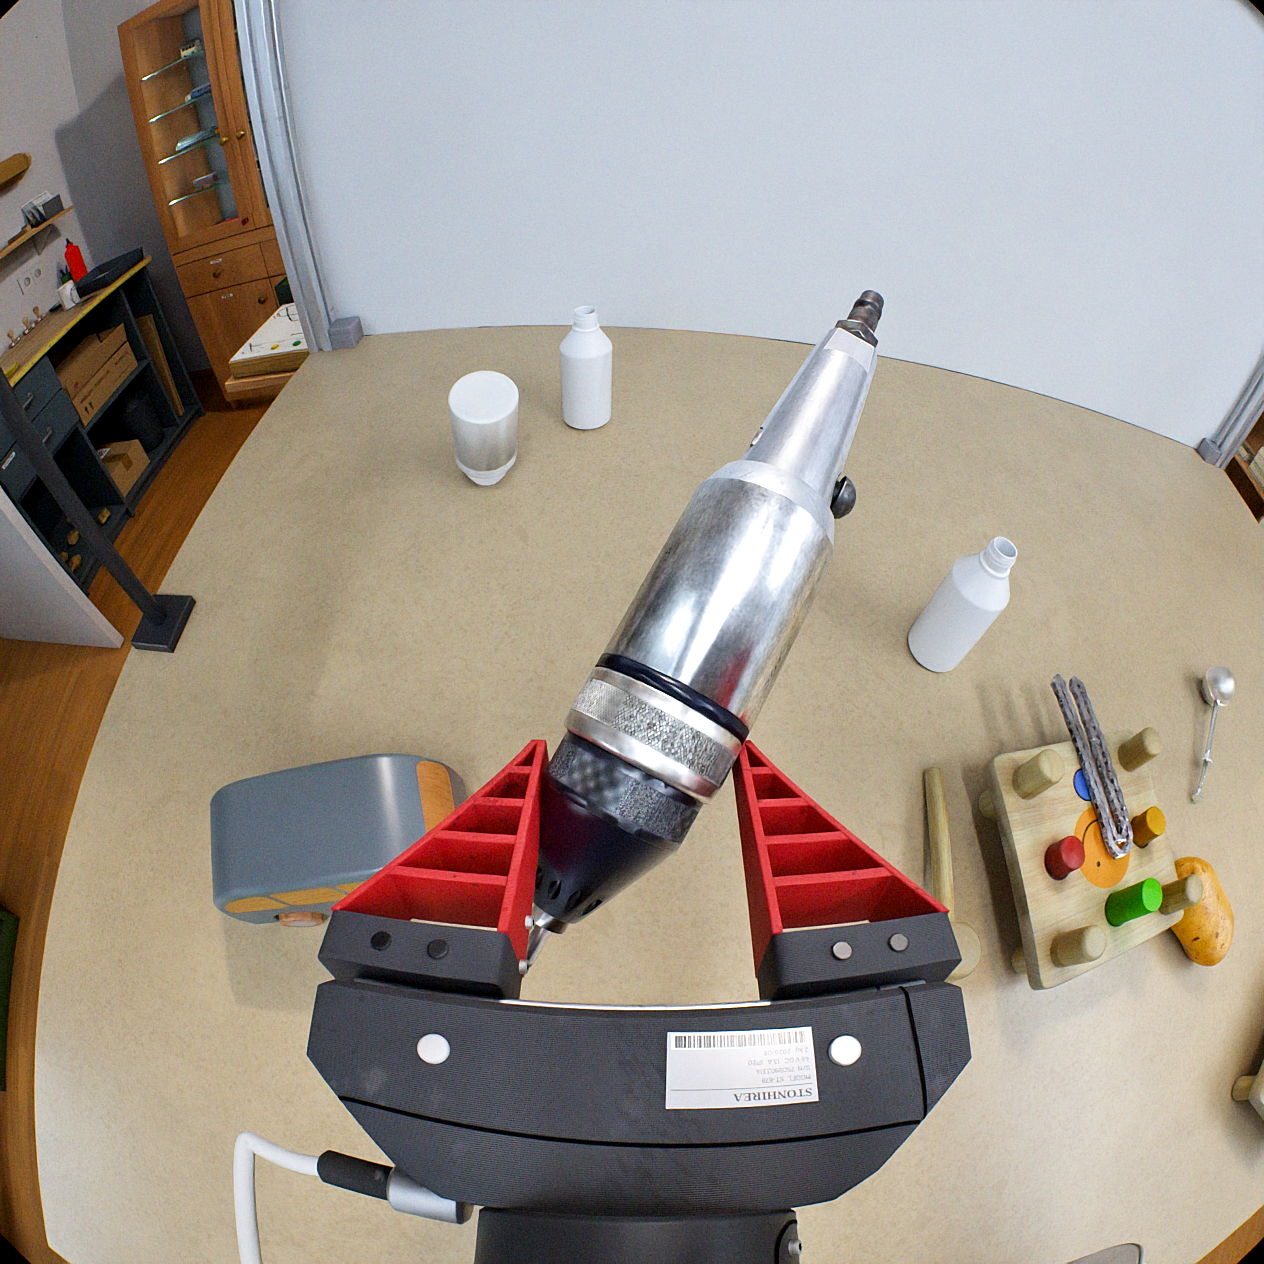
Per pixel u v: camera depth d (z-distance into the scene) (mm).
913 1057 74
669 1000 321
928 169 515
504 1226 52
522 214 616
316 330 708
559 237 645
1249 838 352
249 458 595
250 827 276
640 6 385
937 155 496
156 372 1766
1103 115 367
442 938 104
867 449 626
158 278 1843
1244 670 473
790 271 670
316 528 530
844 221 599
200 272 1559
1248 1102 187
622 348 722
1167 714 439
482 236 640
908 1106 67
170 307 1991
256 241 1508
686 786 142
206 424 2119
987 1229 198
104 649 1447
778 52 422
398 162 539
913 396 704
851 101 461
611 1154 64
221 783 380
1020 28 313
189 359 2264
